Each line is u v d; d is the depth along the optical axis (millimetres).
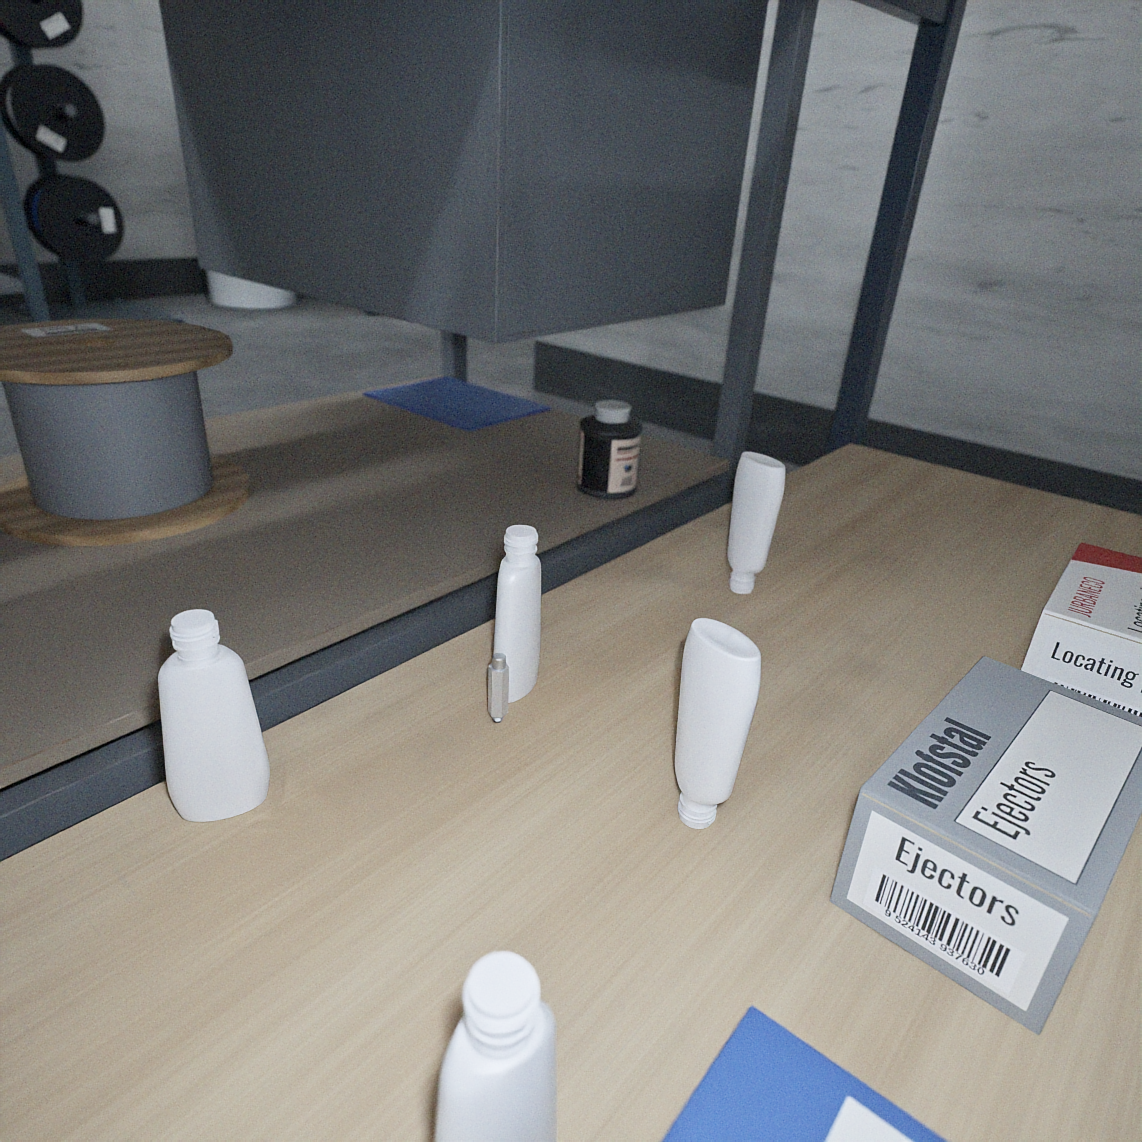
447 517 1078
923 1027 406
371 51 910
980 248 1575
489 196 863
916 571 868
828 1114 298
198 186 1228
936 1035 402
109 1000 396
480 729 592
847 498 1051
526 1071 270
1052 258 1506
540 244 924
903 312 1700
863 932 453
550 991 411
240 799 500
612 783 548
